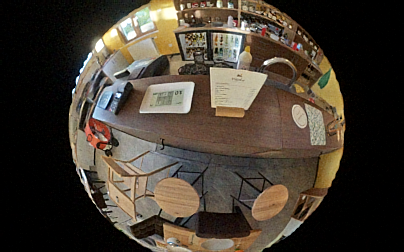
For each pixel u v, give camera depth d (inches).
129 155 53.71
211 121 11.59
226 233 13.12
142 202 43.08
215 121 11.57
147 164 51.74
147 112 11.76
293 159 46.87
